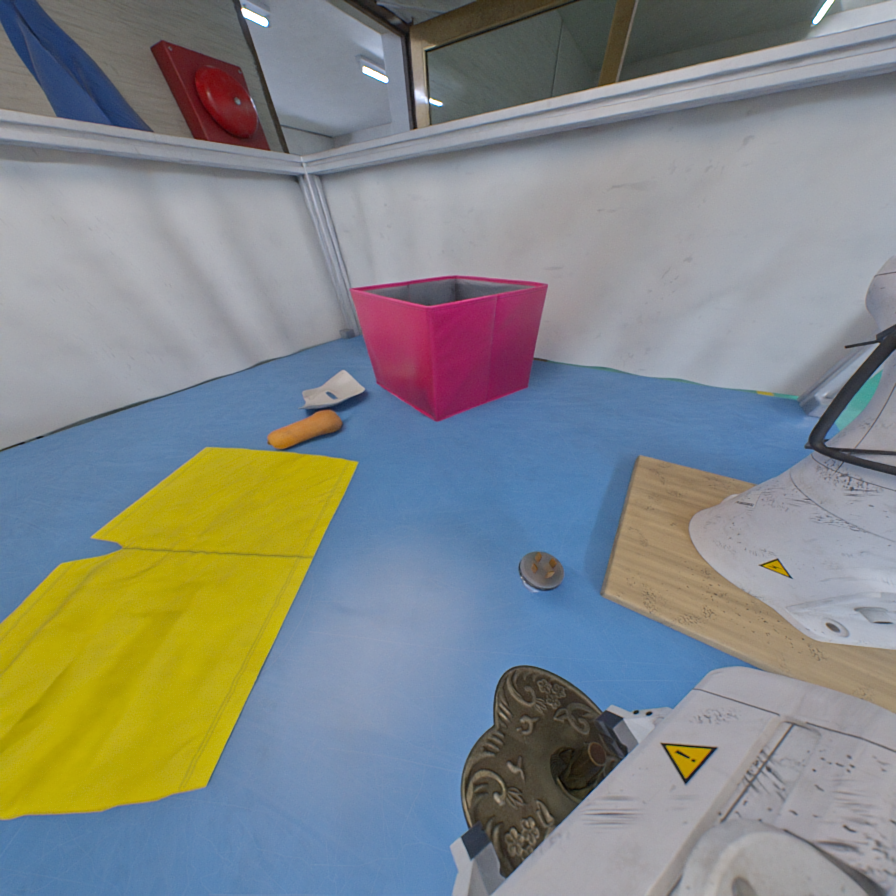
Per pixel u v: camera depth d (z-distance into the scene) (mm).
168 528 400
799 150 426
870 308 207
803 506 241
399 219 791
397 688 252
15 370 566
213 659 273
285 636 288
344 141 4316
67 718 243
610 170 532
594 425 568
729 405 610
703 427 549
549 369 798
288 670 265
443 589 320
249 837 192
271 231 805
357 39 2203
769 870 71
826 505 226
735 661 258
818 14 2137
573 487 437
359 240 893
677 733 122
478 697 245
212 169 666
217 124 832
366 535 381
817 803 83
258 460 516
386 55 1379
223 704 246
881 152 397
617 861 88
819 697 114
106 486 478
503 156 593
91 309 603
